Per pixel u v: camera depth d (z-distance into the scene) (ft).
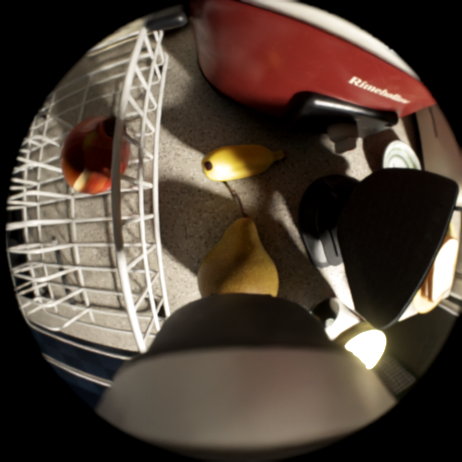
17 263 0.966
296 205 0.781
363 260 0.408
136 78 0.664
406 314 0.913
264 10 0.190
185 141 0.724
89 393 4.170
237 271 0.559
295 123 0.563
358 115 0.441
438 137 0.589
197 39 0.385
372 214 0.430
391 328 3.764
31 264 0.653
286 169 0.762
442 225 0.317
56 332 3.807
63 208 0.711
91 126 0.412
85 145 0.409
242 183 0.758
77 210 0.720
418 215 0.361
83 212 0.724
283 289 0.819
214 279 0.566
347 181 0.670
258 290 0.563
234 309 0.222
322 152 0.762
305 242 0.785
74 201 0.713
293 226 0.790
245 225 0.684
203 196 0.755
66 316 0.773
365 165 0.780
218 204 0.762
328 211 0.673
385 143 0.773
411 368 2.599
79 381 4.081
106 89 0.656
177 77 0.682
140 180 0.504
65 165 0.410
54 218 0.711
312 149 0.758
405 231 0.371
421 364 2.338
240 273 0.557
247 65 0.379
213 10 0.223
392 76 0.239
